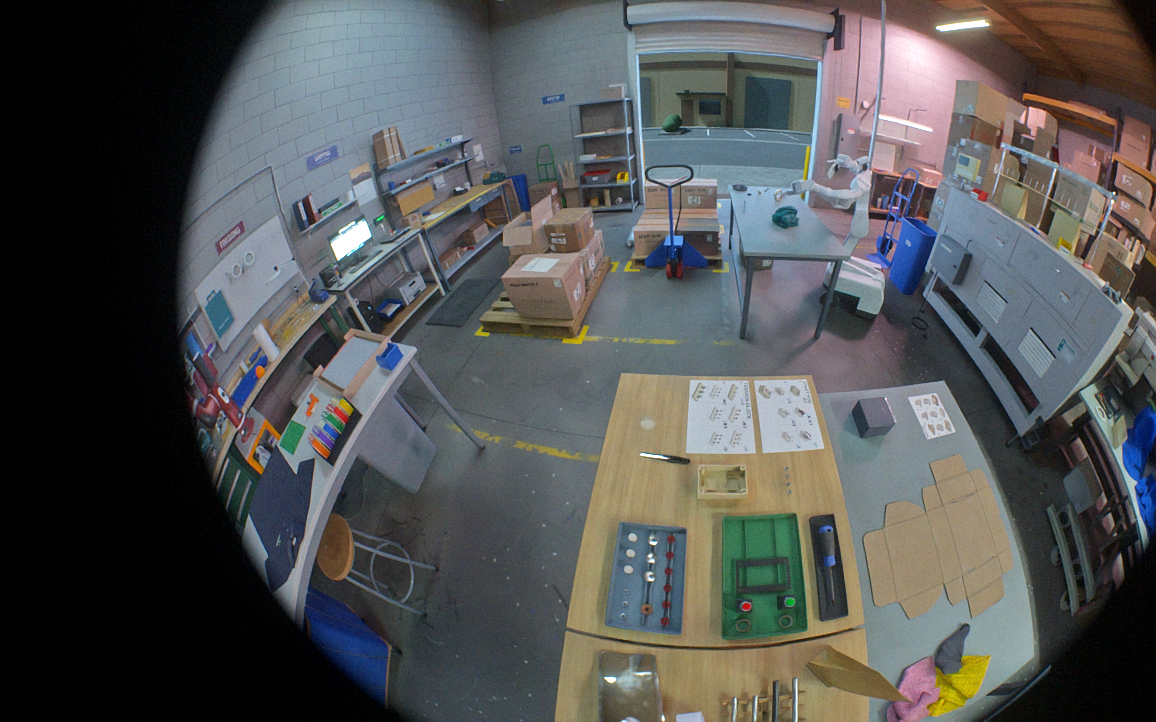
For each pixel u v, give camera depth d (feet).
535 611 2.523
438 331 7.859
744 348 7.591
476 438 4.717
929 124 13.131
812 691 0.668
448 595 2.216
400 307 7.783
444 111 9.779
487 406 5.813
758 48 11.997
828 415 3.113
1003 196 5.173
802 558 1.611
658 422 2.708
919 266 8.684
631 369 7.019
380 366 2.968
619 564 1.602
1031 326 3.891
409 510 3.277
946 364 6.618
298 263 3.861
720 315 8.707
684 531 1.850
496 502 4.020
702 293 9.628
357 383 2.541
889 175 14.058
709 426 2.670
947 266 6.641
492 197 12.151
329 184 4.744
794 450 2.416
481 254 12.478
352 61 3.798
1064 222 3.237
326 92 3.299
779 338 7.867
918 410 2.991
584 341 7.789
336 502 2.443
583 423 5.723
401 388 5.772
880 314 8.591
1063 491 2.420
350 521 2.335
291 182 3.068
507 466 4.687
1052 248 3.321
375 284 7.496
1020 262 4.230
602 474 2.239
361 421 2.164
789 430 2.595
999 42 8.383
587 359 7.251
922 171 13.606
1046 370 3.313
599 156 15.637
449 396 5.873
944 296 8.183
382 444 3.122
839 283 8.227
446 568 2.638
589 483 4.643
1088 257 3.344
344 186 5.449
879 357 7.094
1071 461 2.864
